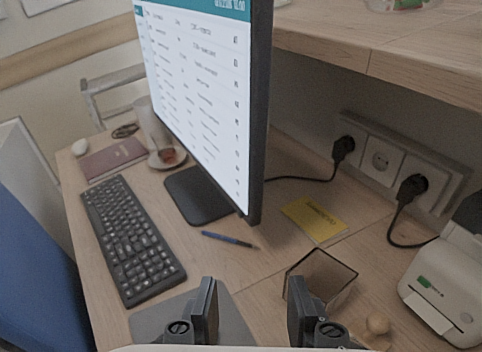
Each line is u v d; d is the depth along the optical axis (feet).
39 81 5.717
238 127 1.261
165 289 1.855
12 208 1.947
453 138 1.409
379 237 1.786
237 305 1.704
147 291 1.836
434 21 1.037
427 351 1.321
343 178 2.189
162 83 2.081
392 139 1.655
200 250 2.026
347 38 1.075
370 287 1.592
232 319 1.641
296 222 1.986
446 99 0.833
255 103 1.079
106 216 2.385
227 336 1.584
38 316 1.469
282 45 1.374
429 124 1.492
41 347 1.403
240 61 1.044
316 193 2.145
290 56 2.222
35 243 2.024
